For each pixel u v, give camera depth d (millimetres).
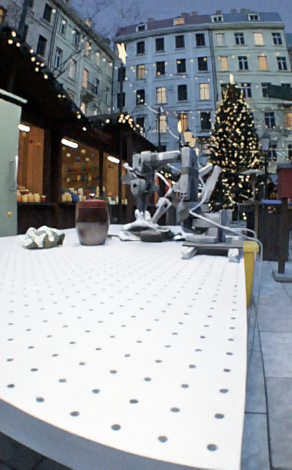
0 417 135
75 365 179
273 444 739
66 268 499
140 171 800
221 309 292
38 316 266
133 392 150
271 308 2194
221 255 643
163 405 137
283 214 3105
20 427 129
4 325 235
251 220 7954
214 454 96
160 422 122
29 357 183
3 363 169
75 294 346
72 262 557
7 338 210
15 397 133
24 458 685
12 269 474
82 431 113
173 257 623
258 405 989
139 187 794
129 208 3382
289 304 2251
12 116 1124
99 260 584
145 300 328
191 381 161
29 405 128
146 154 780
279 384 1120
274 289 2744
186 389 152
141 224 924
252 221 7937
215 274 456
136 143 3542
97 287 381
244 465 668
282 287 2796
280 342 1566
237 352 195
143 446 104
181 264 544
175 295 347
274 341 1591
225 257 616
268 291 2689
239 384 152
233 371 168
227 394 143
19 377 155
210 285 390
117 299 331
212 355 193
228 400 137
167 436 111
